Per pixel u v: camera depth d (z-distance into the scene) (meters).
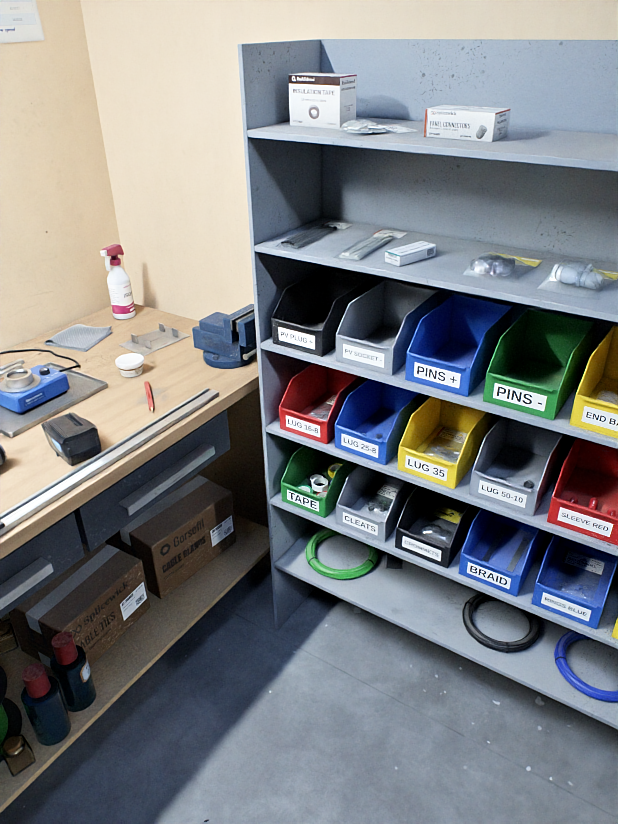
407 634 2.181
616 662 1.720
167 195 2.068
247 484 2.486
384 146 1.257
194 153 1.936
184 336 2.050
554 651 1.739
